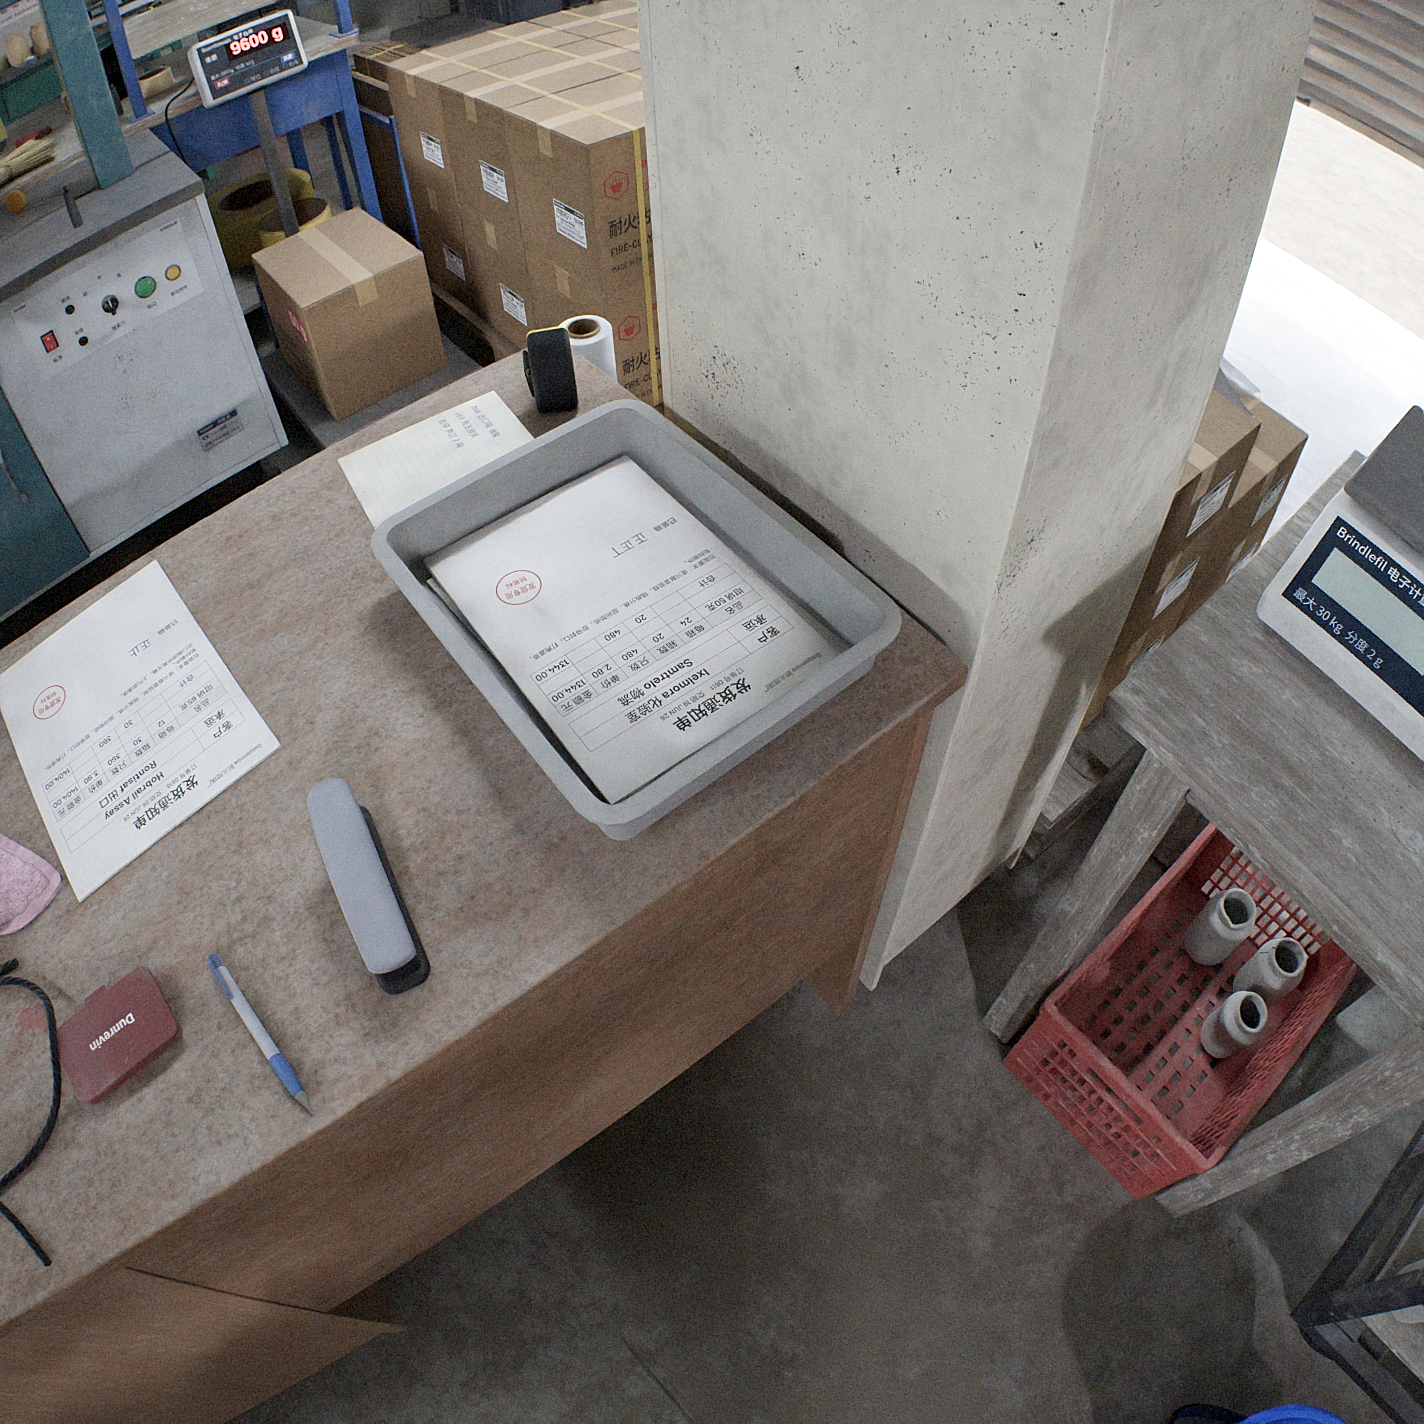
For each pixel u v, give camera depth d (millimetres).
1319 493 886
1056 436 634
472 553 841
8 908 644
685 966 820
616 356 1822
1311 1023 1070
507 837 694
